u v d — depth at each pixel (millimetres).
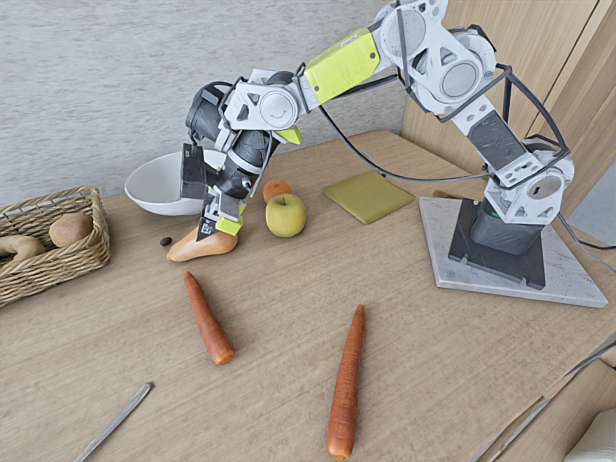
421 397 299
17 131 502
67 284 431
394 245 477
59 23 448
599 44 492
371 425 281
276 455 265
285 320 373
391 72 799
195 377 321
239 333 361
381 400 298
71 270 419
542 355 329
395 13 246
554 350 333
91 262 431
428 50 264
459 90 281
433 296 396
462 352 334
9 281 379
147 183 563
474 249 430
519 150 326
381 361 329
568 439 490
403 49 261
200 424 285
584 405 529
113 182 628
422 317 371
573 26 483
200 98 336
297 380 315
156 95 568
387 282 417
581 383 558
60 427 287
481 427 277
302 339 352
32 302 407
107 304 400
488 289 390
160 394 308
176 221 544
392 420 283
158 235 513
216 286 420
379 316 374
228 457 264
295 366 327
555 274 400
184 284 424
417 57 299
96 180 609
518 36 558
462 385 307
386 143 792
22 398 309
